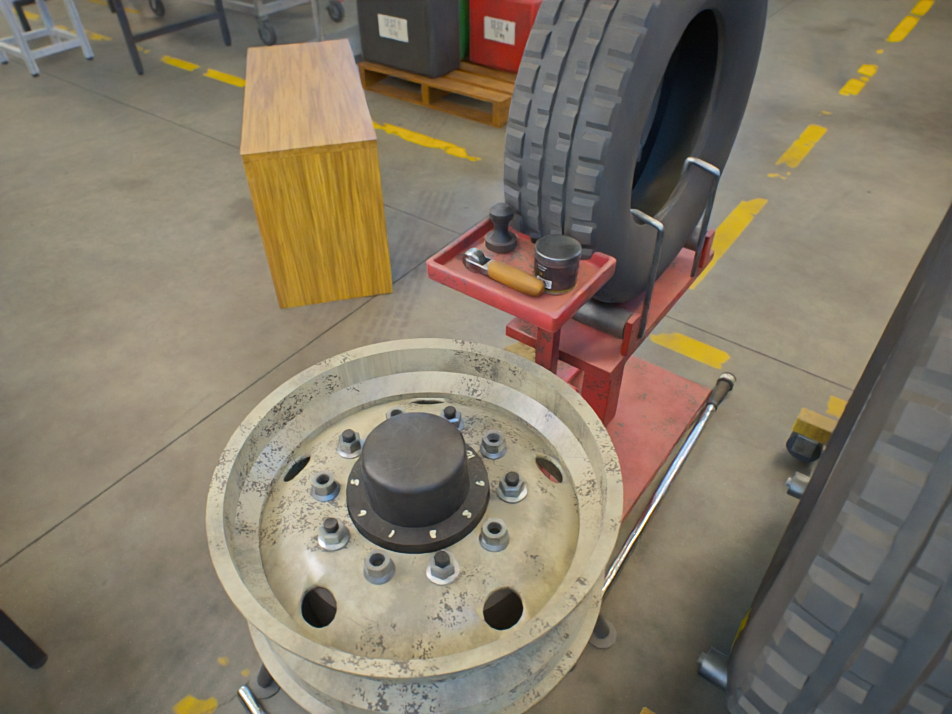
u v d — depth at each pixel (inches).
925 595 25.98
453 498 37.57
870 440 27.58
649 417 74.65
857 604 27.68
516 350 84.27
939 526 25.45
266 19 172.99
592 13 38.99
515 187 44.99
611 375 54.36
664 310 59.84
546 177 42.93
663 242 55.79
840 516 27.71
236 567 36.30
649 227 54.02
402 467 36.45
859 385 57.17
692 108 62.36
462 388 48.57
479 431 44.03
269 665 39.32
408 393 48.72
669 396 77.03
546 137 41.56
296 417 45.76
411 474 36.21
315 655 31.25
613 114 38.92
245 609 32.96
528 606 36.56
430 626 35.03
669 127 63.88
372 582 35.89
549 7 40.11
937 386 26.19
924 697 27.03
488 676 36.10
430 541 37.03
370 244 88.35
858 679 28.56
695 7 41.04
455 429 38.83
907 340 28.35
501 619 38.20
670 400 76.55
